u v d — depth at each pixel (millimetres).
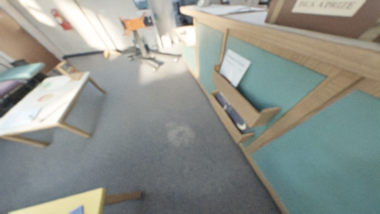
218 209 753
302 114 381
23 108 1074
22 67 1746
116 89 1866
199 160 982
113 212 780
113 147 1128
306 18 248
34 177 979
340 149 315
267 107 525
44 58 2532
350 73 254
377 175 264
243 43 548
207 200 790
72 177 958
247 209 743
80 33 2796
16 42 2120
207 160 978
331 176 357
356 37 197
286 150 495
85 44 2992
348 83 261
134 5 2592
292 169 495
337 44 191
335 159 333
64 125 1001
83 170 992
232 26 425
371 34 182
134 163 1003
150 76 2094
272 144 567
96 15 2597
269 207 743
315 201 436
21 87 1985
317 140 364
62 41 2849
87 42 2964
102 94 1793
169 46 3225
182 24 5524
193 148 1062
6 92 1317
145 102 1581
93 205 464
